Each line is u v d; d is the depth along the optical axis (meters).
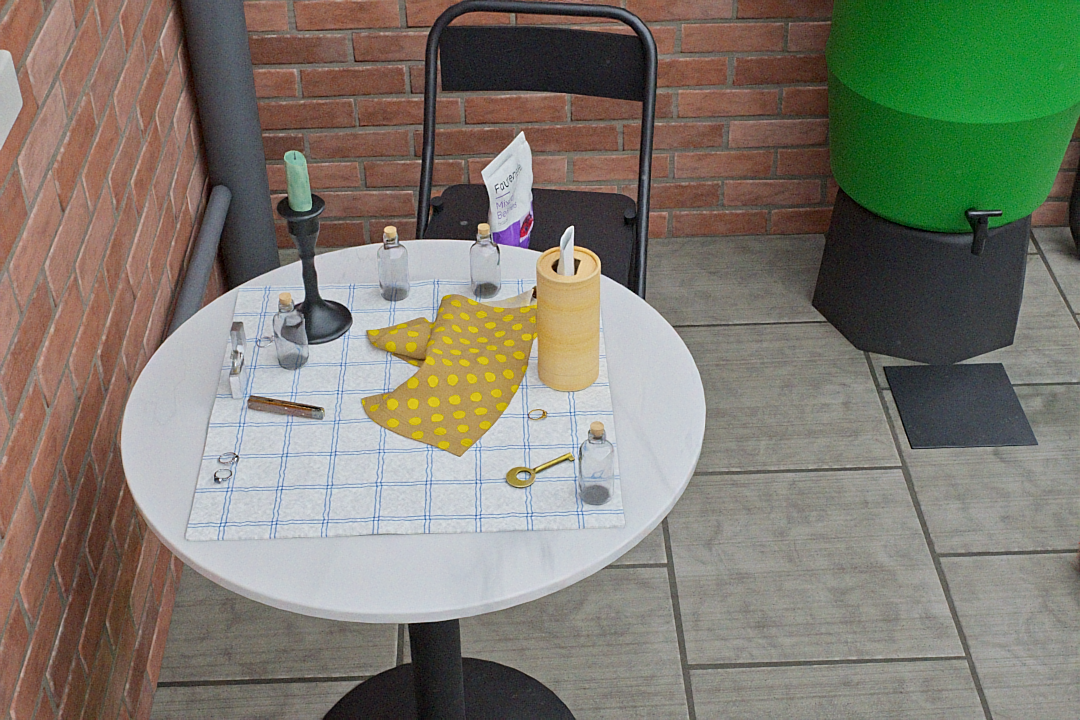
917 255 2.926
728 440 2.860
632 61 2.588
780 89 3.197
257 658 2.448
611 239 2.586
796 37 3.123
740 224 3.396
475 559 1.613
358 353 1.897
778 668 2.418
